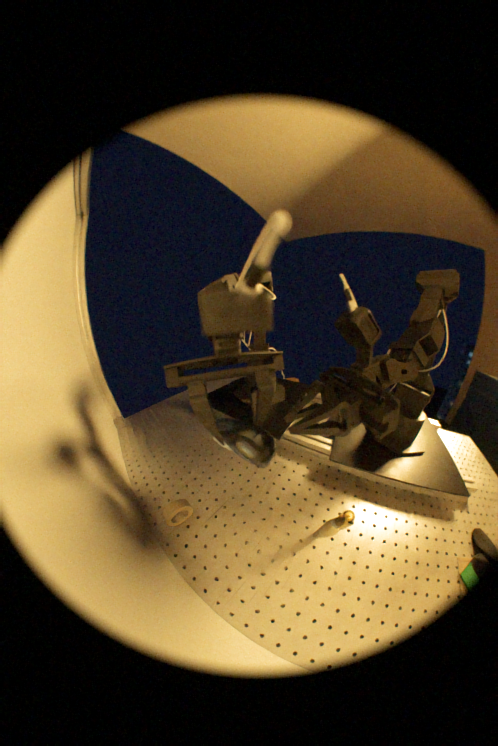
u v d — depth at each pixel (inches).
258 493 9.33
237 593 2.88
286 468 11.48
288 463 11.98
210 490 9.39
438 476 5.31
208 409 5.73
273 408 17.84
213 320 2.69
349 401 5.36
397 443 9.64
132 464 10.34
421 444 8.57
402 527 4.38
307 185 20.57
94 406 9.04
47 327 2.74
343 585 2.62
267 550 5.36
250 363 19.79
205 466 11.62
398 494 6.76
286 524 6.93
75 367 6.64
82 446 4.21
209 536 6.01
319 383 7.42
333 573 3.44
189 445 13.99
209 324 2.73
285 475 10.80
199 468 11.34
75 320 7.73
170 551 4.52
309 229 48.14
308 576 3.60
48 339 2.90
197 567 4.00
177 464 11.45
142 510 6.57
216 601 2.33
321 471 10.76
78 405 5.60
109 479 5.30
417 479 6.06
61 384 3.94
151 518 6.23
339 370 7.65
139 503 7.01
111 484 5.15
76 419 4.70
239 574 3.94
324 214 34.68
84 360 9.58
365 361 5.84
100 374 12.68
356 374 5.99
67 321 5.62
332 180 15.98
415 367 5.32
